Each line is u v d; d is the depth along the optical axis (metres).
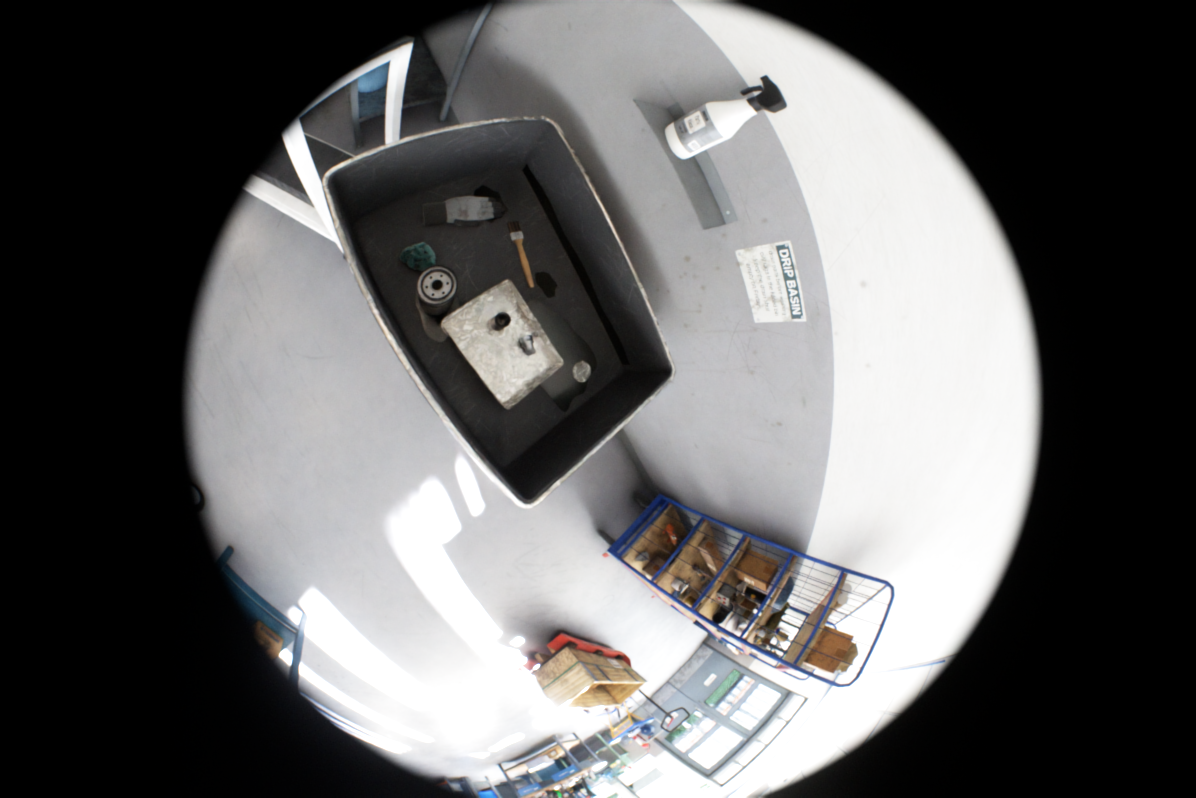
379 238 0.424
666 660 3.216
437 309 0.495
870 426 0.528
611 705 1.408
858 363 0.481
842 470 0.676
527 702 1.516
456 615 1.163
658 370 0.829
